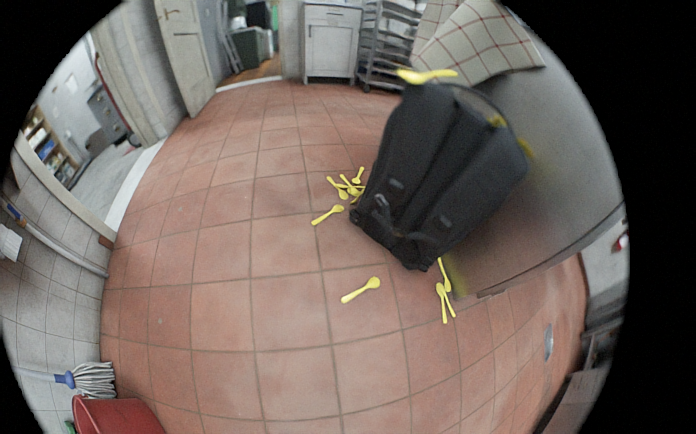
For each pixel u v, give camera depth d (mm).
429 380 376
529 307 426
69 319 227
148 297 459
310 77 1150
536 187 145
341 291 483
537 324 384
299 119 852
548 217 131
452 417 311
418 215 353
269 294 478
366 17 598
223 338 428
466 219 222
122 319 418
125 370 343
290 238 544
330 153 710
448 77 179
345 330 443
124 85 335
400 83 1139
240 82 1404
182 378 371
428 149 195
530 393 245
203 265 508
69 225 261
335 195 611
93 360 291
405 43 760
